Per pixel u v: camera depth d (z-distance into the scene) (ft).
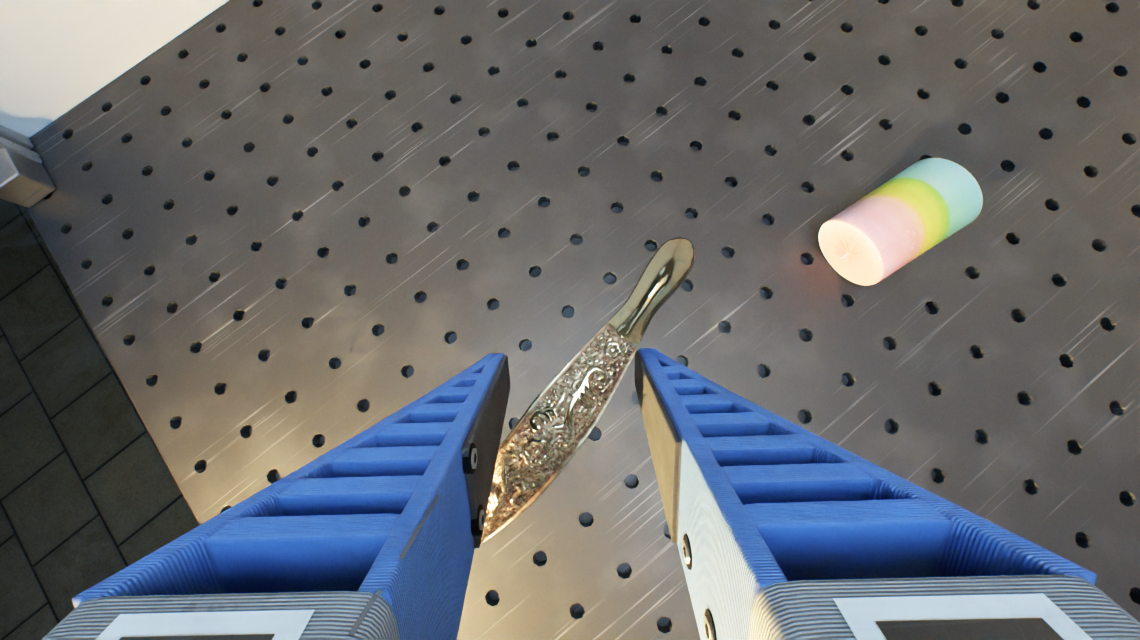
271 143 1.645
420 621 0.169
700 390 0.299
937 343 1.358
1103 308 1.346
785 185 1.485
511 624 1.287
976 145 1.469
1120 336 1.328
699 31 1.617
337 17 1.733
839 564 0.172
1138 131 1.443
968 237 1.413
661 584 1.282
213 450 1.441
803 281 1.421
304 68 1.698
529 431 0.350
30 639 3.760
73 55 1.615
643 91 1.586
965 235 1.415
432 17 1.704
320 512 0.201
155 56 1.754
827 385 1.356
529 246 1.503
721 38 1.606
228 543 0.173
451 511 0.215
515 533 1.334
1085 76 1.490
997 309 1.366
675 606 1.269
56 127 1.721
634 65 1.608
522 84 1.623
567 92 1.605
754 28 1.605
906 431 1.317
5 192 1.572
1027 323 1.352
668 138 1.545
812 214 1.461
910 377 1.345
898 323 1.377
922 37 1.555
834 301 1.402
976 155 1.462
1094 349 1.326
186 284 1.559
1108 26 1.518
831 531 0.168
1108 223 1.393
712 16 1.626
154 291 1.562
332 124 1.643
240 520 0.181
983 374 1.333
